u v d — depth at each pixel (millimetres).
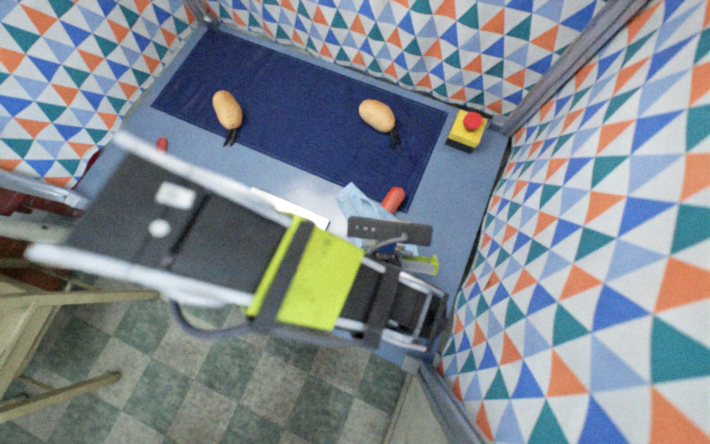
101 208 113
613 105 317
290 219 173
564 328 250
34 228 922
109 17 567
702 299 159
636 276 206
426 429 689
